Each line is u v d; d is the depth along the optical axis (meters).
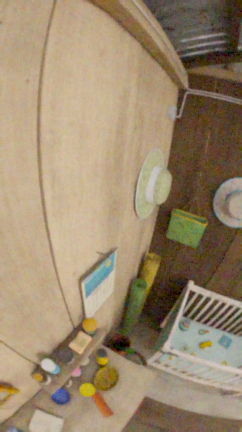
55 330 0.475
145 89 0.469
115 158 0.475
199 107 0.748
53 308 0.433
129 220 0.737
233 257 0.979
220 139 0.768
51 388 0.350
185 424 0.577
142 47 0.353
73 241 0.432
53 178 0.305
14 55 0.128
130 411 0.430
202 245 1.086
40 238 0.324
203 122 0.777
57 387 0.360
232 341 1.042
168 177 0.736
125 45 0.293
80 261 0.493
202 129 0.798
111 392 0.529
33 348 0.381
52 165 0.291
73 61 0.215
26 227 0.283
